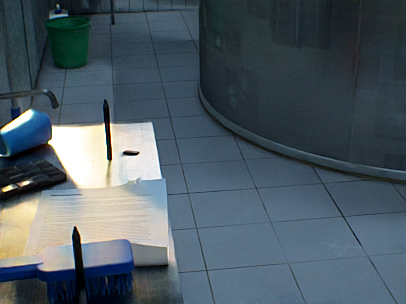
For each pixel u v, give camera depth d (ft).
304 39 10.461
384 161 10.518
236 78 11.829
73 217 3.750
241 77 11.697
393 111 10.181
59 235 3.589
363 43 9.983
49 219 3.736
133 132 4.780
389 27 9.748
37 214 3.786
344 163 10.790
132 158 4.410
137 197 3.944
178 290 3.160
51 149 4.545
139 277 3.254
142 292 3.150
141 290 3.163
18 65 12.230
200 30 13.223
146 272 3.289
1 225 3.557
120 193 3.984
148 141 4.643
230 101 12.163
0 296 3.134
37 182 4.056
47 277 3.012
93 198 3.941
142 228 3.643
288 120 11.137
